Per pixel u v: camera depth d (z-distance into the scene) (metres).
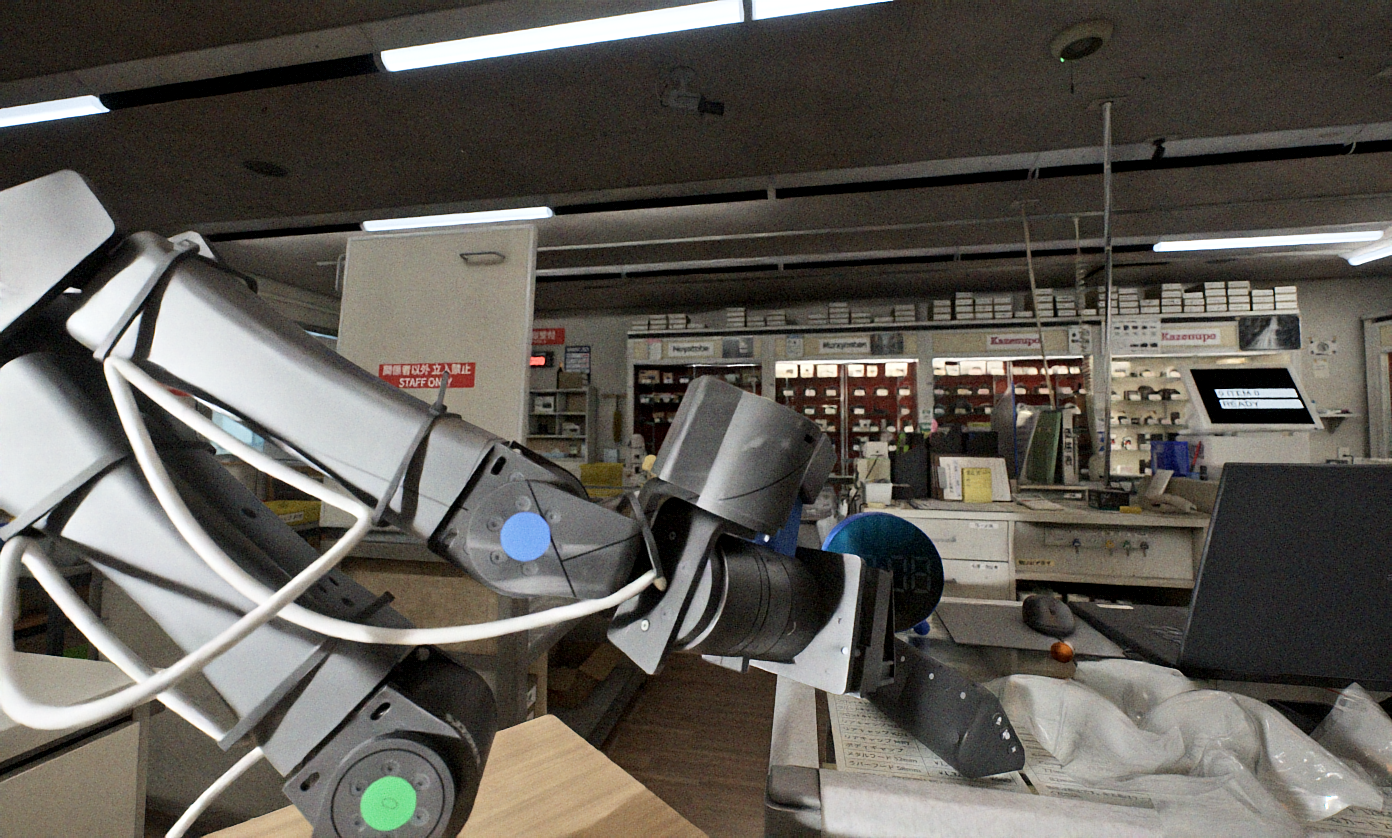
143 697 0.171
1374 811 0.429
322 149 2.686
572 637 2.711
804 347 5.197
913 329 5.037
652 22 1.738
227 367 0.234
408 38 1.873
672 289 5.311
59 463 0.221
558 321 6.194
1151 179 2.955
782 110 2.338
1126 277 4.639
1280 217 3.464
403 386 1.573
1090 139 2.556
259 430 0.246
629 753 2.095
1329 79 2.114
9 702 0.165
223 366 0.234
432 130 2.510
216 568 0.209
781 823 0.426
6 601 0.190
